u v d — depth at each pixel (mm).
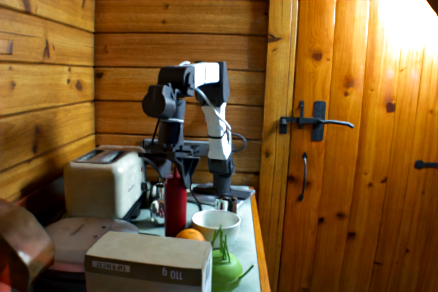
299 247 1415
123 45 1311
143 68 1327
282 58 1277
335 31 1250
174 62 1316
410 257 1407
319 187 1364
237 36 1289
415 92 1278
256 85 1320
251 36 1288
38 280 598
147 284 377
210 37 1293
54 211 1025
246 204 1184
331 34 1253
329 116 1310
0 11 740
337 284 1442
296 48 1271
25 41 856
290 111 1313
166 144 783
